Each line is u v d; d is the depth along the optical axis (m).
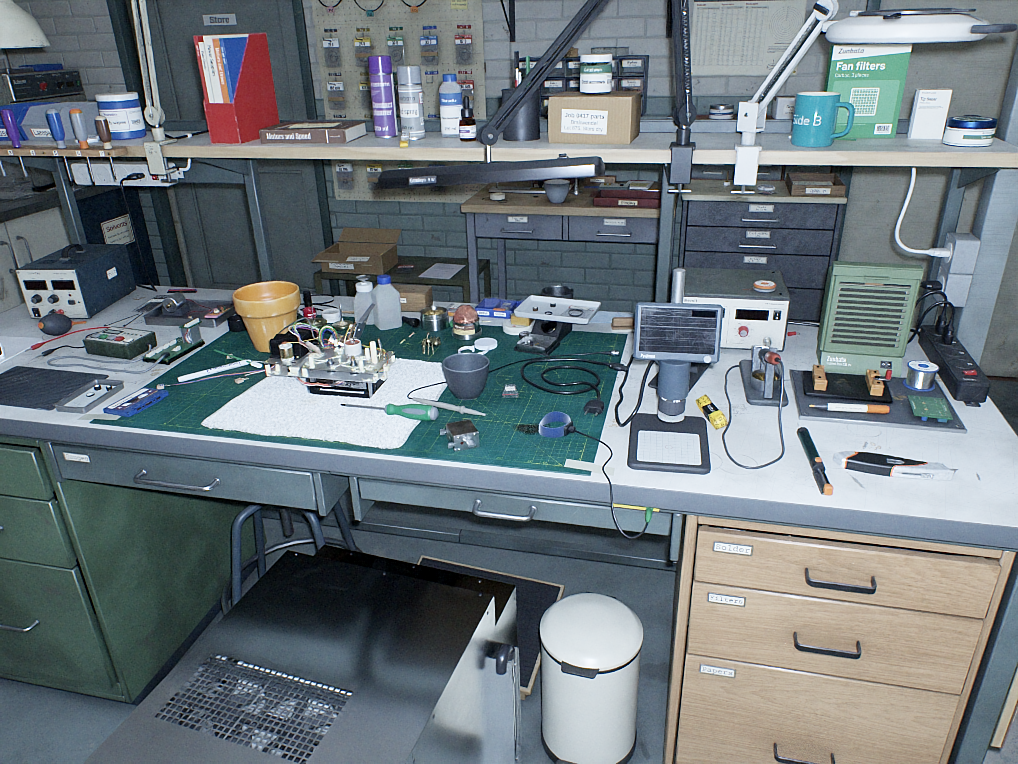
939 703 1.238
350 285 3.850
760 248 2.783
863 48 1.448
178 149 1.697
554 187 2.892
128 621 1.774
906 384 1.436
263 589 1.443
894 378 1.466
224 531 2.127
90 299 1.906
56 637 1.738
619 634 1.571
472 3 3.146
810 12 2.904
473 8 3.153
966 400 1.385
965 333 1.628
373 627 1.344
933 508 1.096
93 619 1.692
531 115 1.594
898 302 1.438
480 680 1.394
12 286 3.226
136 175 1.951
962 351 1.494
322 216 3.736
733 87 3.073
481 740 1.446
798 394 1.416
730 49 3.015
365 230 3.636
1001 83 2.924
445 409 1.412
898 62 1.447
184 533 1.953
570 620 1.602
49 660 1.783
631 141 1.544
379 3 3.233
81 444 1.464
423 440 1.310
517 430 1.332
